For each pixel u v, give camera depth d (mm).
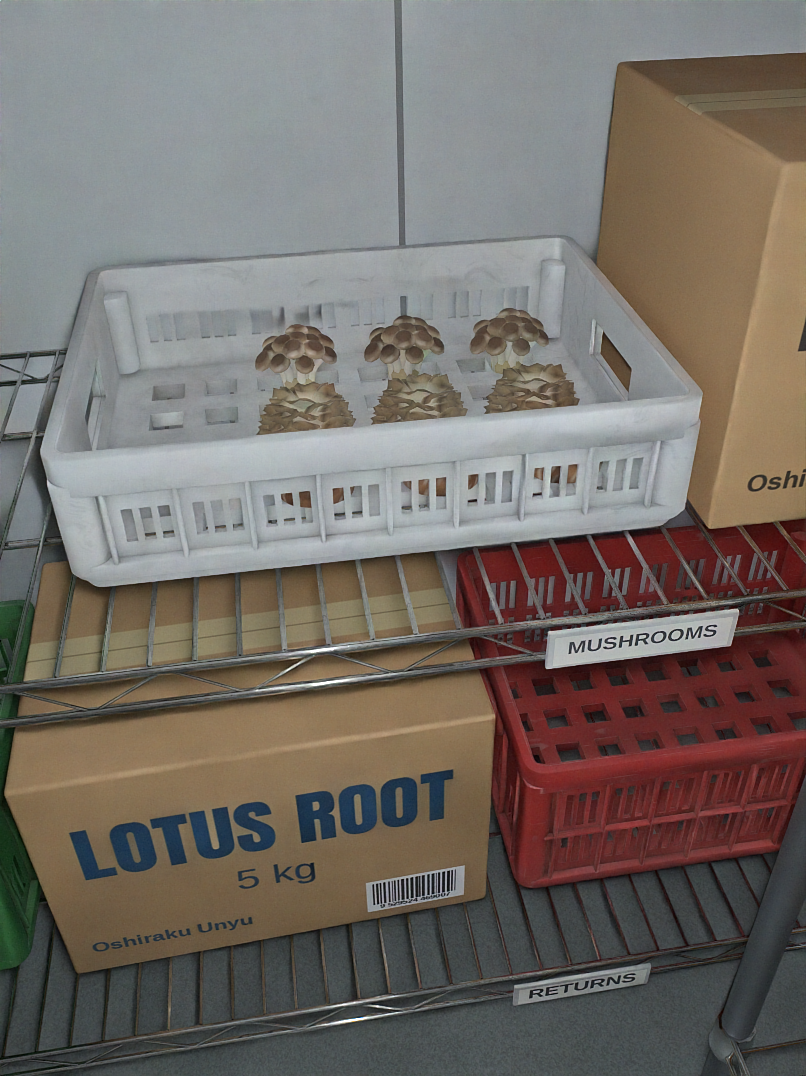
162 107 804
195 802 731
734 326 586
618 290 772
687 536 1045
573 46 827
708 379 629
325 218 879
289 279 809
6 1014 987
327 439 569
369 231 892
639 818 851
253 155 837
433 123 845
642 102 687
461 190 884
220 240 876
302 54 797
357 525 617
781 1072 931
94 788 701
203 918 817
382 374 836
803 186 521
